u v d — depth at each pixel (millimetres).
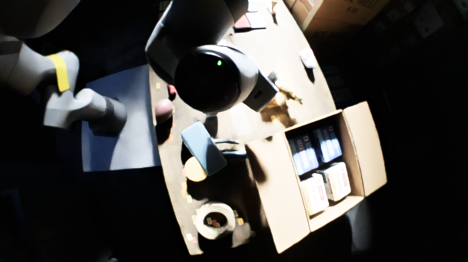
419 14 619
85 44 1479
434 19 463
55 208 635
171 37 169
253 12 619
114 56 1467
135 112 616
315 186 417
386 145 1238
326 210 424
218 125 520
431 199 945
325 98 568
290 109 548
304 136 441
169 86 516
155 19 585
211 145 466
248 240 459
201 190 480
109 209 1184
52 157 1075
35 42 1173
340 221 603
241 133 521
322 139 443
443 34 514
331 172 428
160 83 532
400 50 1076
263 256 1219
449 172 706
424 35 681
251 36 593
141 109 620
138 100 626
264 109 540
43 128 223
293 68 580
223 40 580
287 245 324
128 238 1147
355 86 1616
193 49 146
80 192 993
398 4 806
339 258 1232
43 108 218
